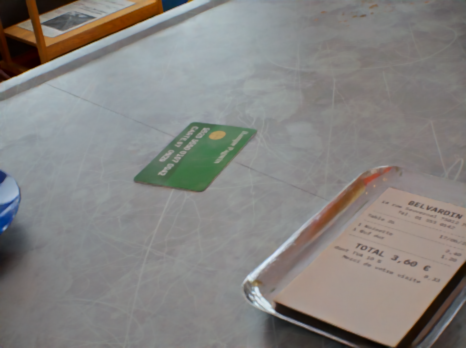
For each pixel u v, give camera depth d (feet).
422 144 1.791
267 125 1.956
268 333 1.333
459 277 1.387
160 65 2.355
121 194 1.766
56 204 1.763
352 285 1.384
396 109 1.947
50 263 1.576
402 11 2.494
